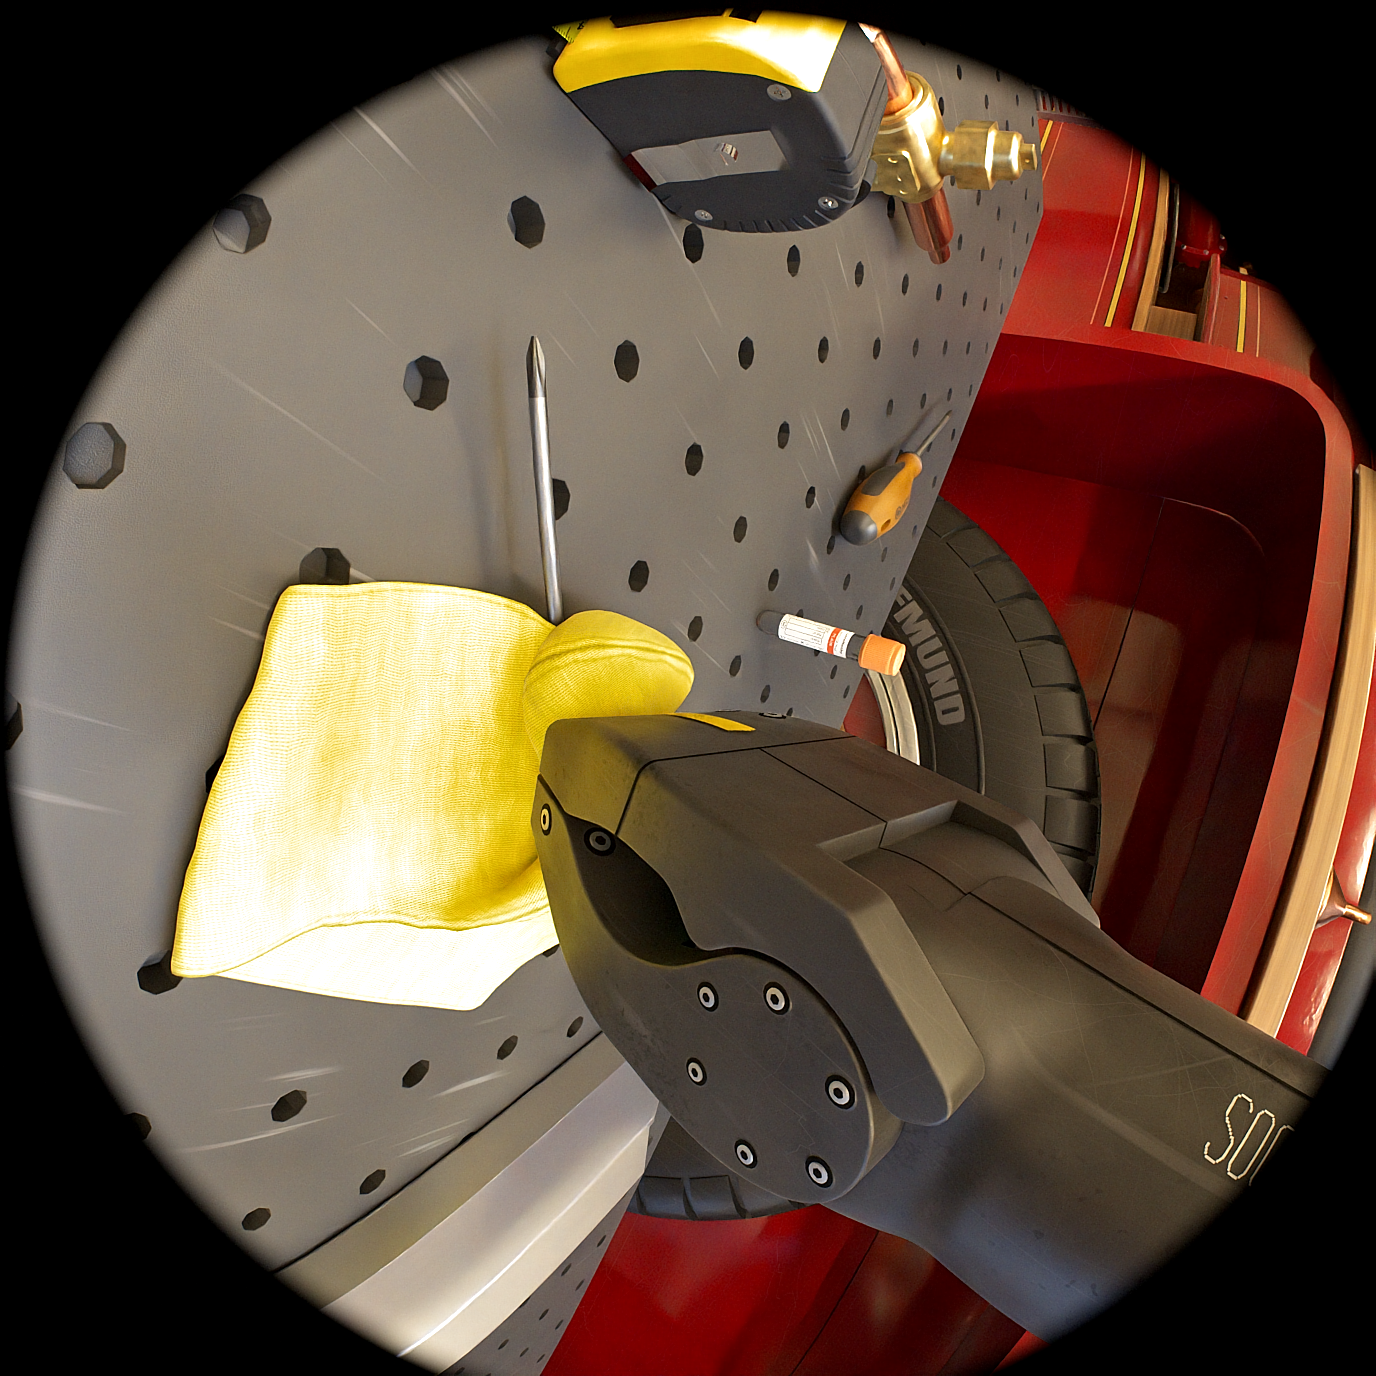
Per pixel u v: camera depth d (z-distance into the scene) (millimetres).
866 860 113
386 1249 203
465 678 175
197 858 122
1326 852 440
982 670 650
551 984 279
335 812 150
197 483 107
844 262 281
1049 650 636
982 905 105
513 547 180
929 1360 647
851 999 85
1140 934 729
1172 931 689
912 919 96
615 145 153
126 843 114
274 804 129
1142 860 754
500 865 197
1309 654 495
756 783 122
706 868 105
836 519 378
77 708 100
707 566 272
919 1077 78
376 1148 210
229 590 119
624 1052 125
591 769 134
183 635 114
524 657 178
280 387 113
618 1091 389
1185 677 796
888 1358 666
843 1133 86
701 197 168
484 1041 248
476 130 122
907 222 324
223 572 117
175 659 114
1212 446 740
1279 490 710
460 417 151
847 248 279
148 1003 126
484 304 144
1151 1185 69
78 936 108
